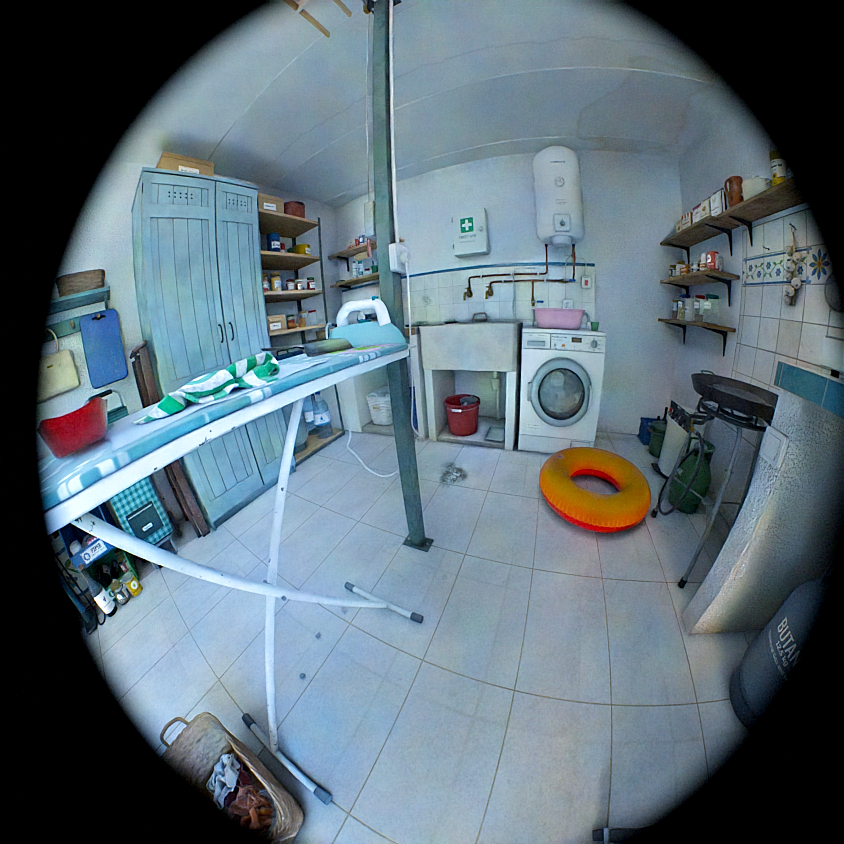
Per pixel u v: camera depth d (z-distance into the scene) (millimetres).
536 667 651
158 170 556
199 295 1009
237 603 819
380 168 676
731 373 1006
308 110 935
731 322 968
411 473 1052
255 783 274
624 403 2047
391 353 572
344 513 1439
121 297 760
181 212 767
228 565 998
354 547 1199
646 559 932
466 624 830
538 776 360
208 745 277
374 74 536
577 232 1490
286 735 431
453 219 1956
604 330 1930
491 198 1894
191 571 268
